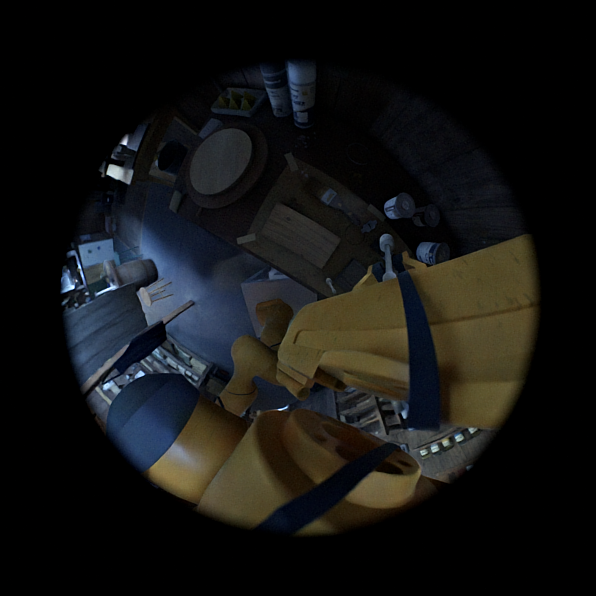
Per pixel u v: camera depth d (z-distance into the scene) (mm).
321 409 1986
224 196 286
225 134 170
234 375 324
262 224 364
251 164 243
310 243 372
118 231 908
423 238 339
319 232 355
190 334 1878
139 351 623
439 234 319
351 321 71
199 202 287
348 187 299
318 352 73
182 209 320
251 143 198
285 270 432
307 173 286
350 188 300
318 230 353
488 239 146
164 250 1178
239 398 293
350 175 279
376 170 258
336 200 311
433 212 238
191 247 1181
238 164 228
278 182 301
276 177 294
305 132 213
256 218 355
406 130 109
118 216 772
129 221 881
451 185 153
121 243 1031
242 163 227
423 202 278
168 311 1675
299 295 639
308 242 371
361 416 1274
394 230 344
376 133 173
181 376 77
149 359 1286
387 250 121
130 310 506
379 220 336
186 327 1803
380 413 815
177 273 1336
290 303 662
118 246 1047
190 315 1659
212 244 1175
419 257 360
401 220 325
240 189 279
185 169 243
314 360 69
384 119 113
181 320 1737
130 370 1084
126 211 783
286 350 102
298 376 87
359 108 113
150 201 825
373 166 253
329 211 339
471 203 135
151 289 1482
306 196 321
